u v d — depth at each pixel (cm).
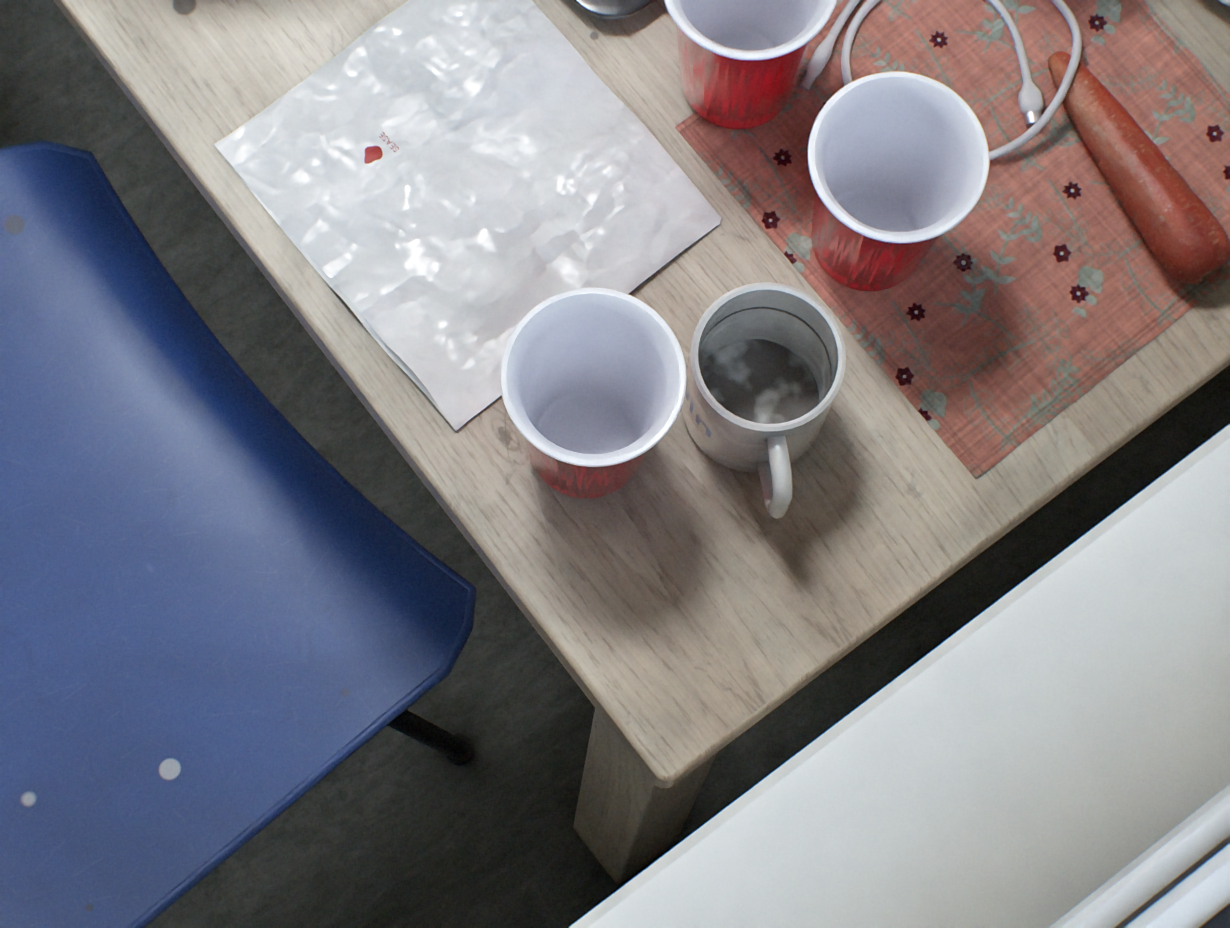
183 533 188.2
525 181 163.6
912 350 162.3
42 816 182.9
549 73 165.0
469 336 161.1
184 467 189.4
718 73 156.6
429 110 164.4
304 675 184.7
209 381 191.4
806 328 156.4
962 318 162.9
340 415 237.5
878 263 156.5
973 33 167.4
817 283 163.1
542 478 158.9
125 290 192.0
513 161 163.9
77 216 192.4
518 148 164.1
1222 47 167.9
